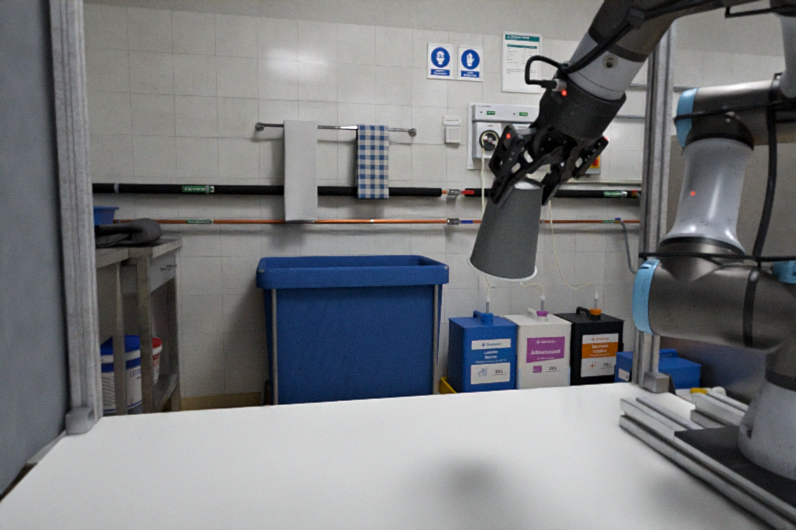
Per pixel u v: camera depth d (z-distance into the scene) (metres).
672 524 0.532
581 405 0.848
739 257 0.577
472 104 3.022
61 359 0.736
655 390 0.904
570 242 3.244
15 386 0.621
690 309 0.593
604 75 0.516
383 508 0.557
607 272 3.316
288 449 0.689
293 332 2.389
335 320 2.420
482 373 2.766
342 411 0.817
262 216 2.856
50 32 0.724
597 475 0.628
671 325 0.613
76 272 0.745
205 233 2.804
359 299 2.428
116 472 0.628
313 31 2.818
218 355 2.878
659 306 0.613
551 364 2.844
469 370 2.747
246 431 0.743
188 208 2.775
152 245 2.225
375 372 2.496
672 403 0.859
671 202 2.730
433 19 2.942
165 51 2.681
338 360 2.450
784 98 0.610
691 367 2.476
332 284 2.365
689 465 0.635
